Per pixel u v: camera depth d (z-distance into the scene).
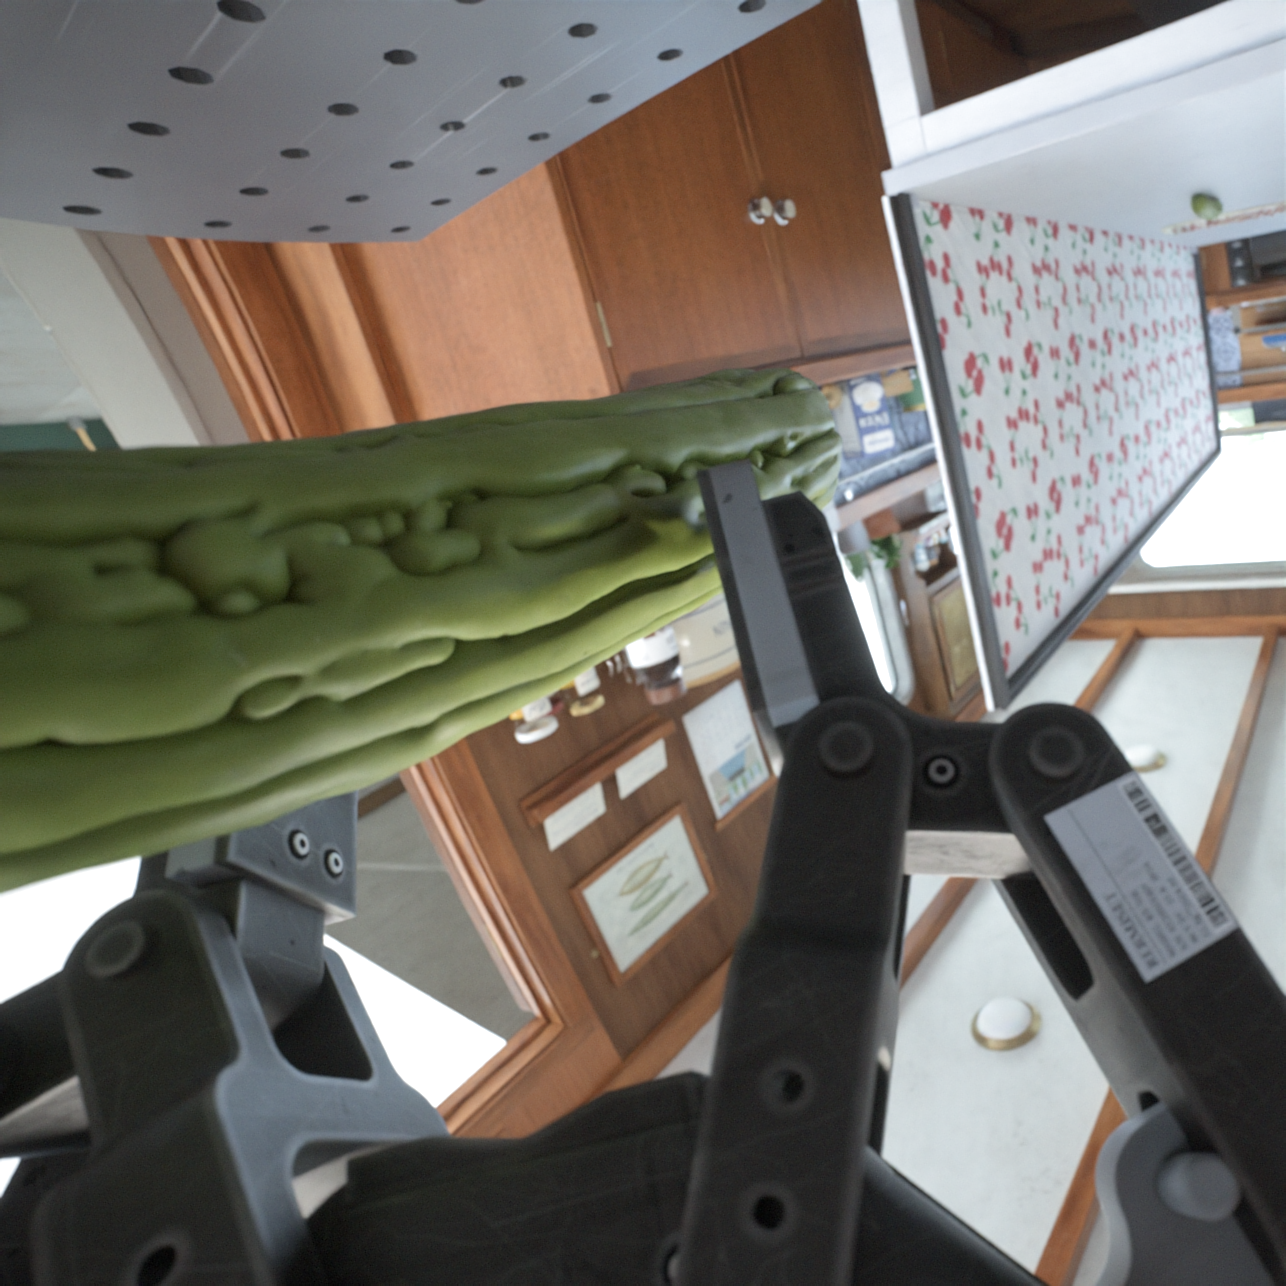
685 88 1.052
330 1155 0.069
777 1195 0.055
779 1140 0.057
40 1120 0.070
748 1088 0.059
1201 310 2.385
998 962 1.976
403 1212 0.059
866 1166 0.064
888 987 0.071
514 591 0.079
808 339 1.316
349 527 0.067
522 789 1.564
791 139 1.258
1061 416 1.336
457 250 0.990
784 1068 0.059
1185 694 3.092
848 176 1.402
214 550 0.056
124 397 1.537
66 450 0.058
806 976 0.063
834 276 1.375
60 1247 0.054
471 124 0.356
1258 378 2.935
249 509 0.061
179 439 1.517
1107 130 0.756
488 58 0.303
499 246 0.955
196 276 1.091
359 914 2.596
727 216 1.139
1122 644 3.531
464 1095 1.476
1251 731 2.643
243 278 1.096
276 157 0.339
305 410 1.177
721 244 1.132
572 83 0.343
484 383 1.074
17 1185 0.077
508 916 1.530
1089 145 0.807
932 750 0.083
